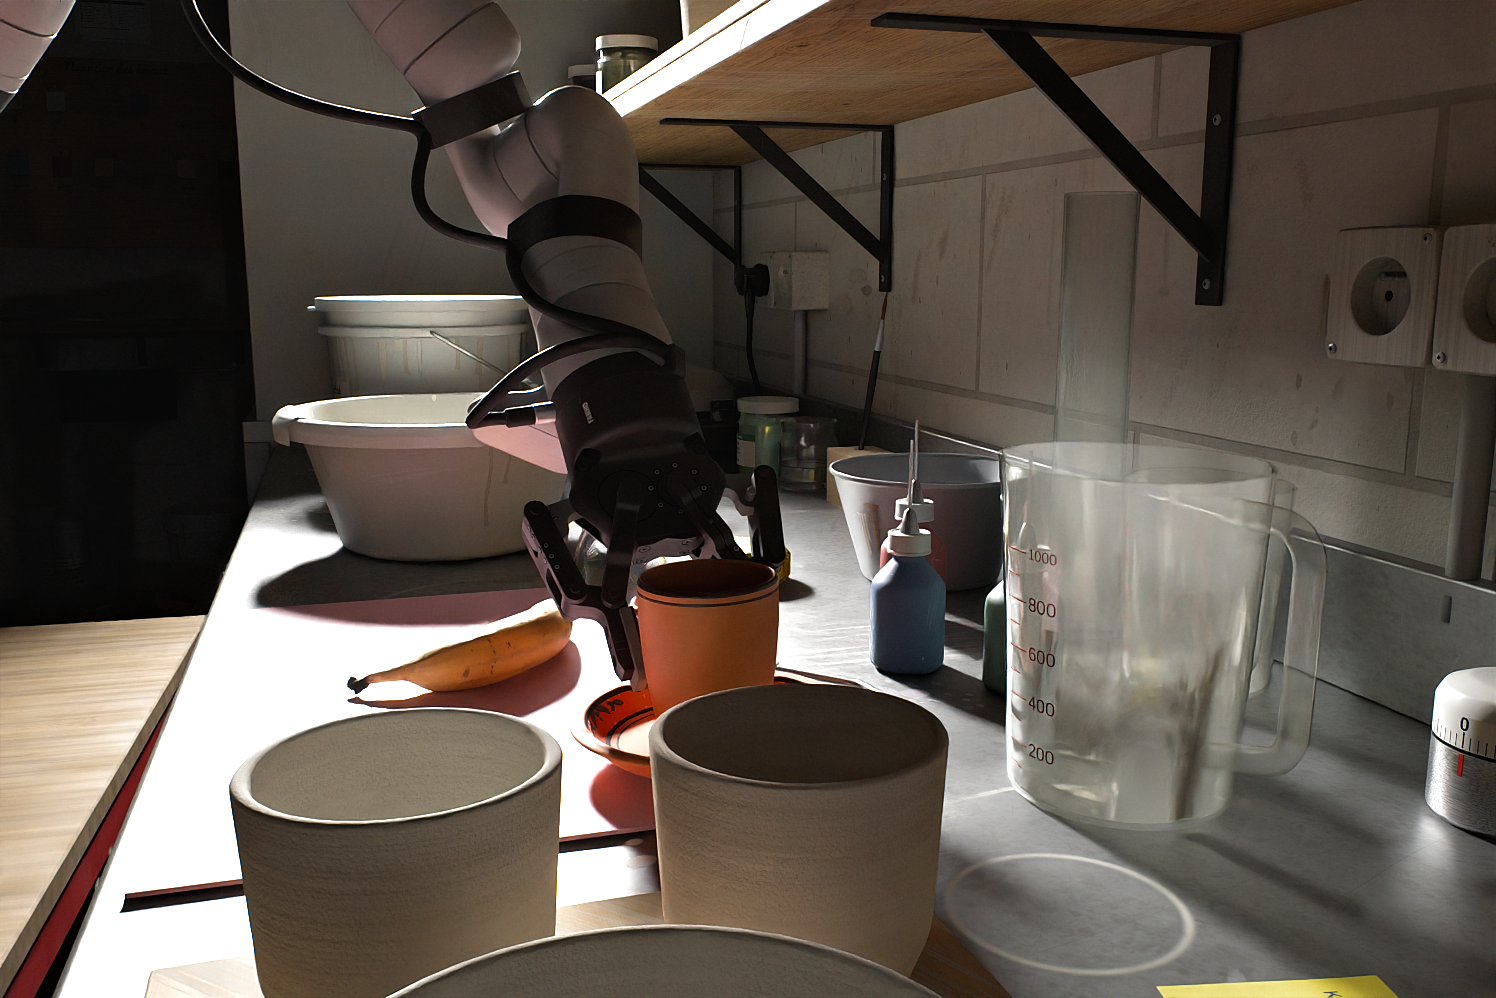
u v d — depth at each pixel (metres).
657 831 0.357
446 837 0.305
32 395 3.923
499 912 0.319
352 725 0.370
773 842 0.325
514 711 0.667
